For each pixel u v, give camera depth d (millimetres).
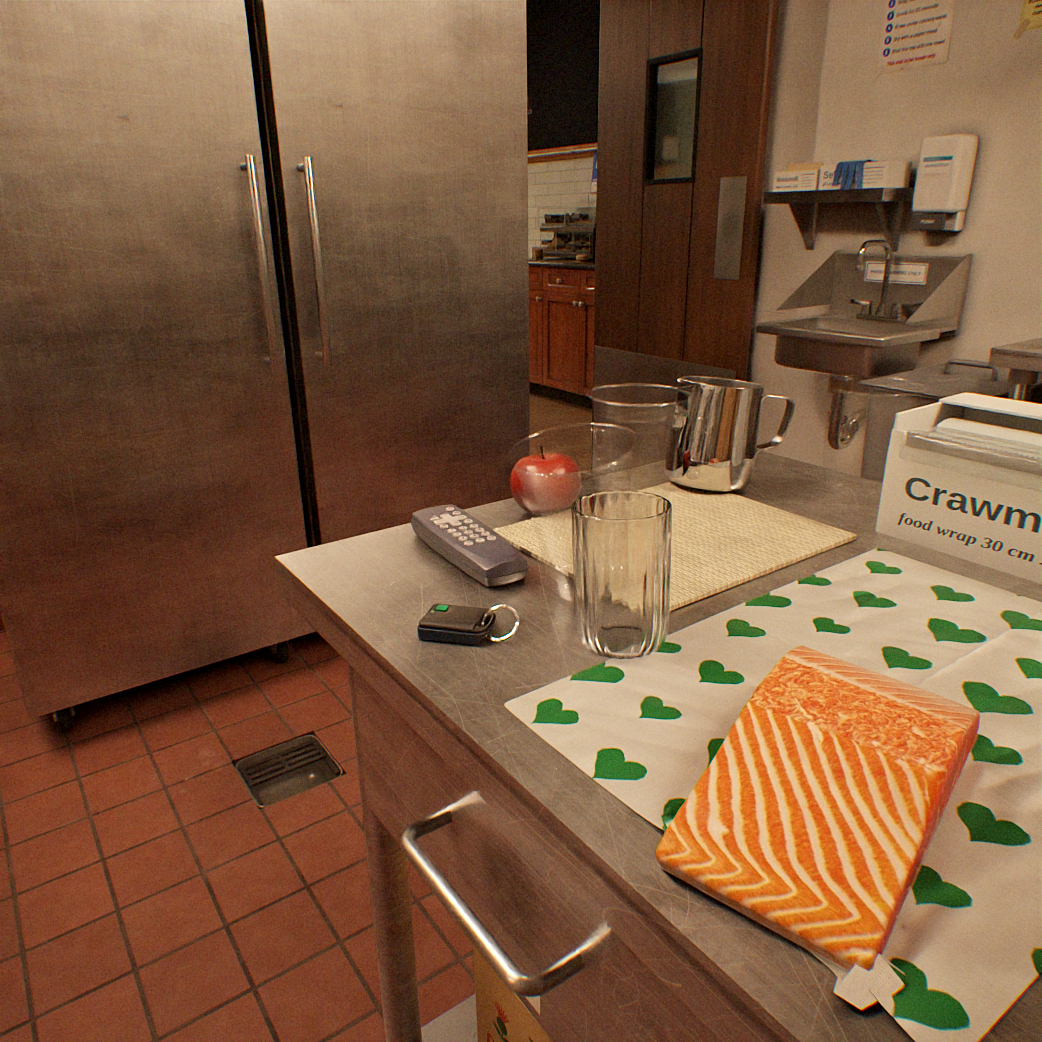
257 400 1893
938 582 637
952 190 2196
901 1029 292
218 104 1671
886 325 2415
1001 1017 295
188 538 1891
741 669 521
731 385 877
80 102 1534
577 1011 454
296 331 1916
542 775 427
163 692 2139
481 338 2202
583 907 423
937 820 377
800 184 2491
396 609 611
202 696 2118
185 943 1394
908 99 2326
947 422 722
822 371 2354
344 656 613
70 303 1618
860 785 367
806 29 2595
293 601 694
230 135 1700
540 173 5845
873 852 341
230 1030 1242
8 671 2252
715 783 380
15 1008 1283
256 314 1836
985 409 711
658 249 3211
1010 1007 299
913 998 301
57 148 1534
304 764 1857
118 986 1317
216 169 1703
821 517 780
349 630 591
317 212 1793
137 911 1460
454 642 559
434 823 536
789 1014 298
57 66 1498
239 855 1585
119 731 1978
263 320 1849
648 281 3294
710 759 435
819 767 377
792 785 373
